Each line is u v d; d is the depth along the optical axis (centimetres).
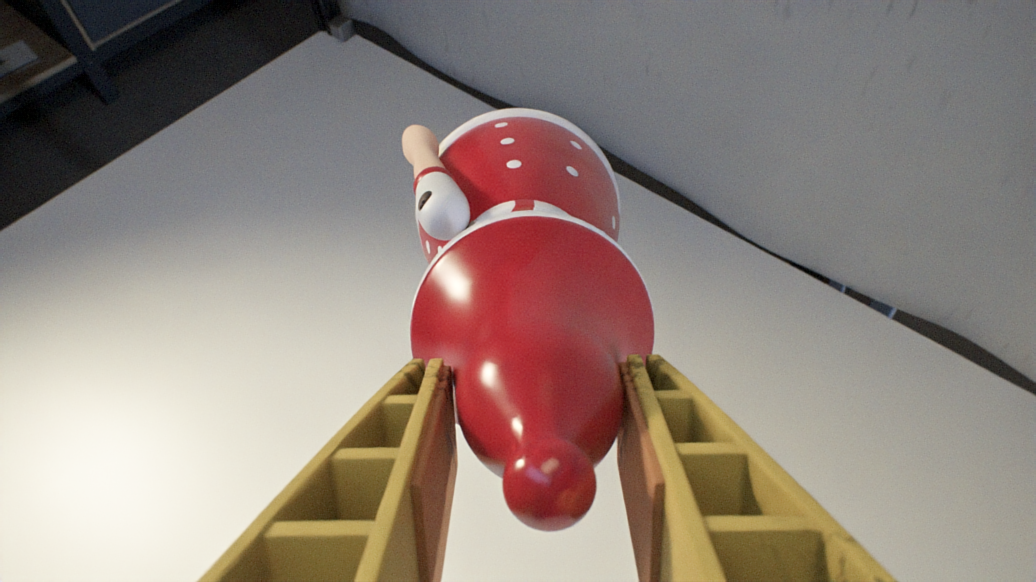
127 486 48.3
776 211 52.1
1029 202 40.1
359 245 59.1
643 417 8.0
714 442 7.8
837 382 48.2
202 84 228.1
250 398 51.5
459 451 47.6
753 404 47.8
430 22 67.7
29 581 45.1
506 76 65.5
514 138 17.1
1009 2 33.9
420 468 7.2
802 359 49.4
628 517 8.9
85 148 214.5
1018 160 38.8
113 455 49.7
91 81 219.0
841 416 46.7
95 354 55.0
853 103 42.5
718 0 45.3
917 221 45.1
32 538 46.7
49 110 227.1
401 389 9.0
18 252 62.1
